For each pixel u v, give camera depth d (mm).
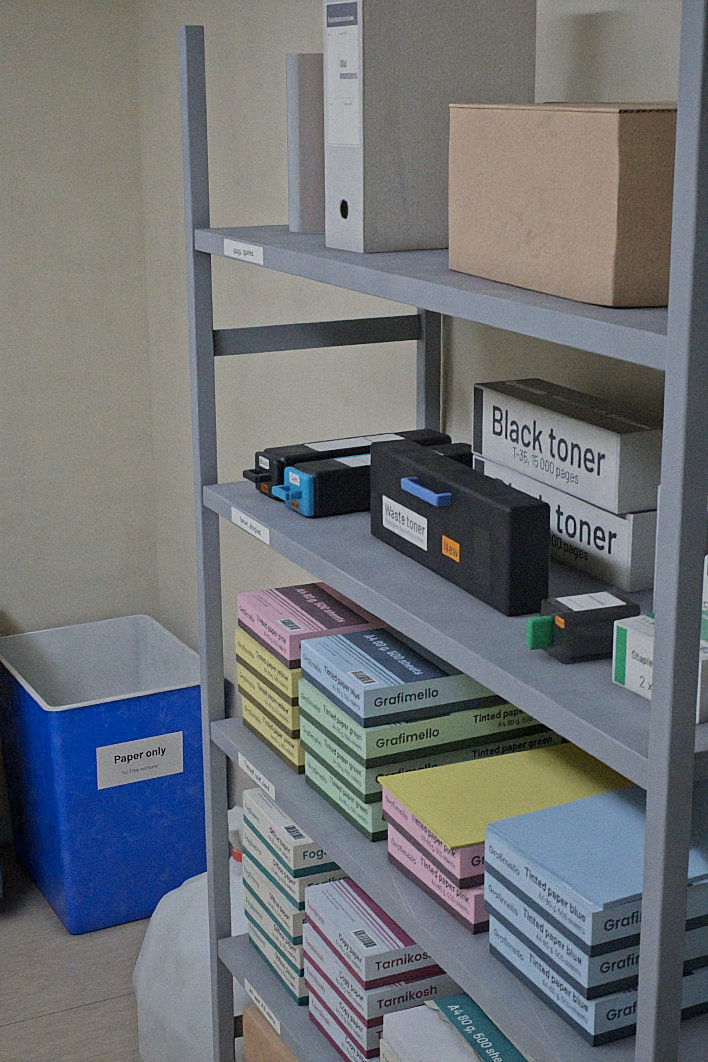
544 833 1782
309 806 2239
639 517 1895
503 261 1682
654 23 1991
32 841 3803
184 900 2963
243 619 2454
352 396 2913
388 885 2019
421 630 1826
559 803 1985
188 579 3874
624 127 1450
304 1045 2348
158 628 3954
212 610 2493
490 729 2166
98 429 3929
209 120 3384
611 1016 1678
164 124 3637
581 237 1528
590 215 1509
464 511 1896
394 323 2526
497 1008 1770
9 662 3905
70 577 3988
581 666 1679
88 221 3796
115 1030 3274
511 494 1855
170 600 4021
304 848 2379
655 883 1453
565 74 2179
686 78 1275
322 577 2064
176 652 3857
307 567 2104
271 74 3065
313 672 2227
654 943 1466
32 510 3905
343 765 2165
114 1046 3220
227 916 2636
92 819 3569
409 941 2212
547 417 2011
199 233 2315
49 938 3626
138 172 3820
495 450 2144
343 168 2004
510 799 1997
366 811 2131
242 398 3407
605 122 1465
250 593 2469
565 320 1481
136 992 3010
